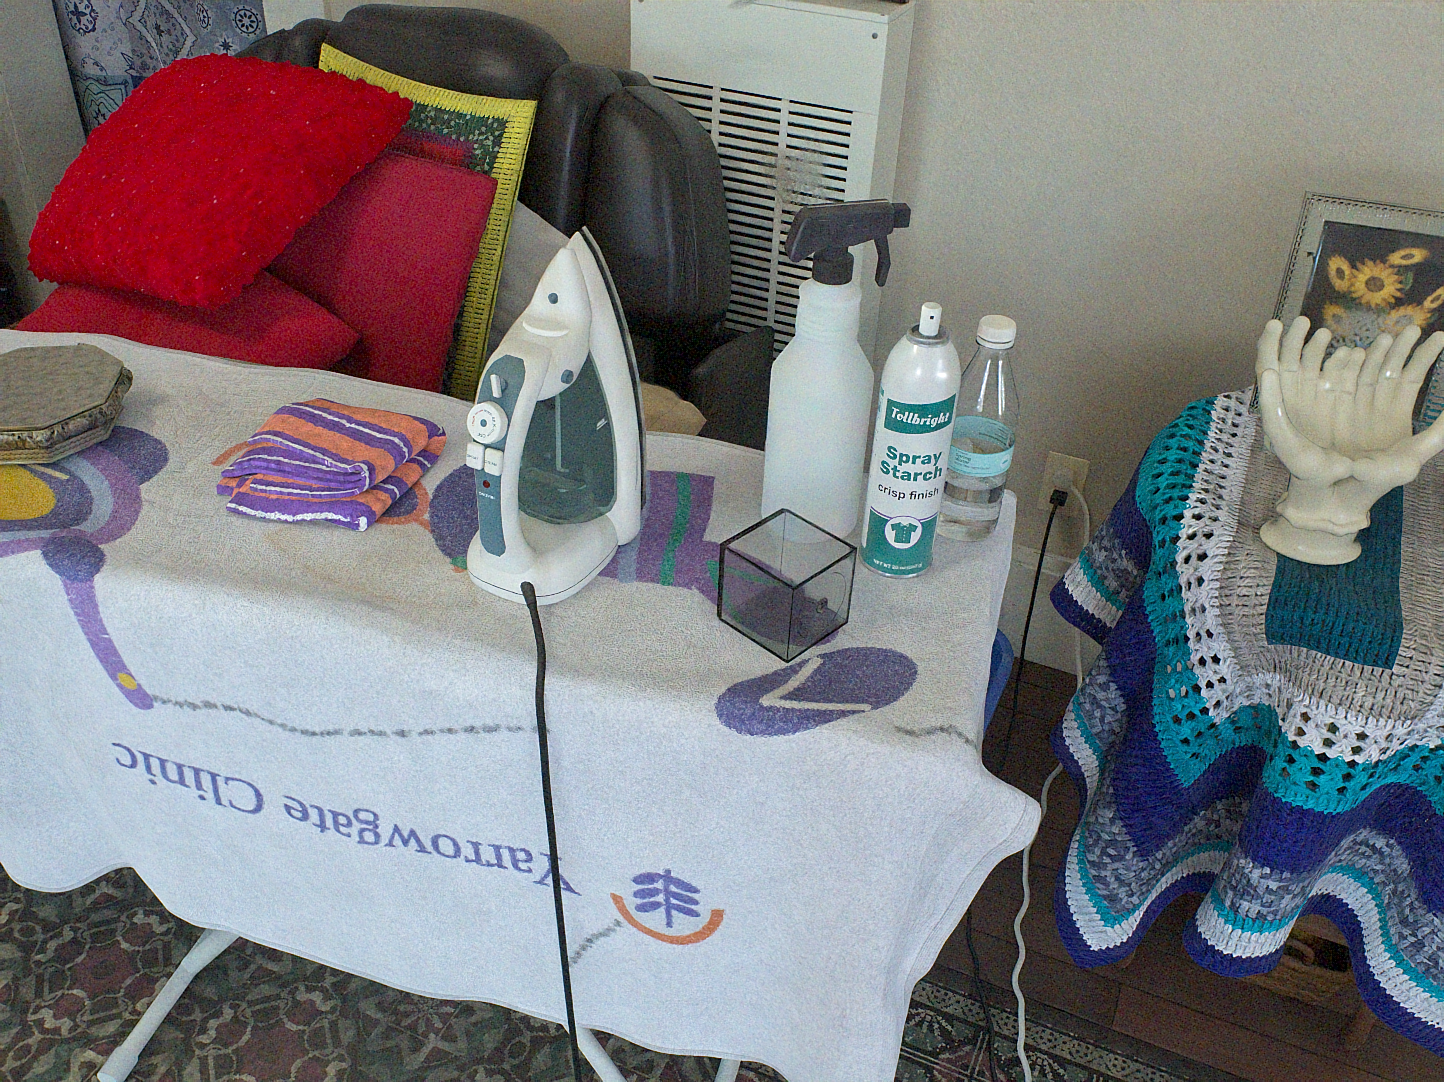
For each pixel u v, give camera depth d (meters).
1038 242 2.023
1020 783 2.179
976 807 0.970
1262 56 1.755
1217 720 1.484
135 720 1.161
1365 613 1.334
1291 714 1.388
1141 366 2.061
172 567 1.093
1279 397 1.338
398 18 1.857
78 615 1.099
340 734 1.096
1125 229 1.957
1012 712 2.320
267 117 1.577
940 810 0.980
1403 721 1.329
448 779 1.084
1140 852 1.598
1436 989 1.474
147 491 1.192
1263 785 1.431
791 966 1.113
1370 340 1.618
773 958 1.125
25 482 1.196
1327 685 1.348
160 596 1.068
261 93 1.613
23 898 1.896
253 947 1.846
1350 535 1.416
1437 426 1.344
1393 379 1.405
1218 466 1.580
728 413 1.971
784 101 1.934
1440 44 1.661
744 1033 1.214
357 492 1.156
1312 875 1.440
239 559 1.114
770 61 1.910
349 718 1.082
